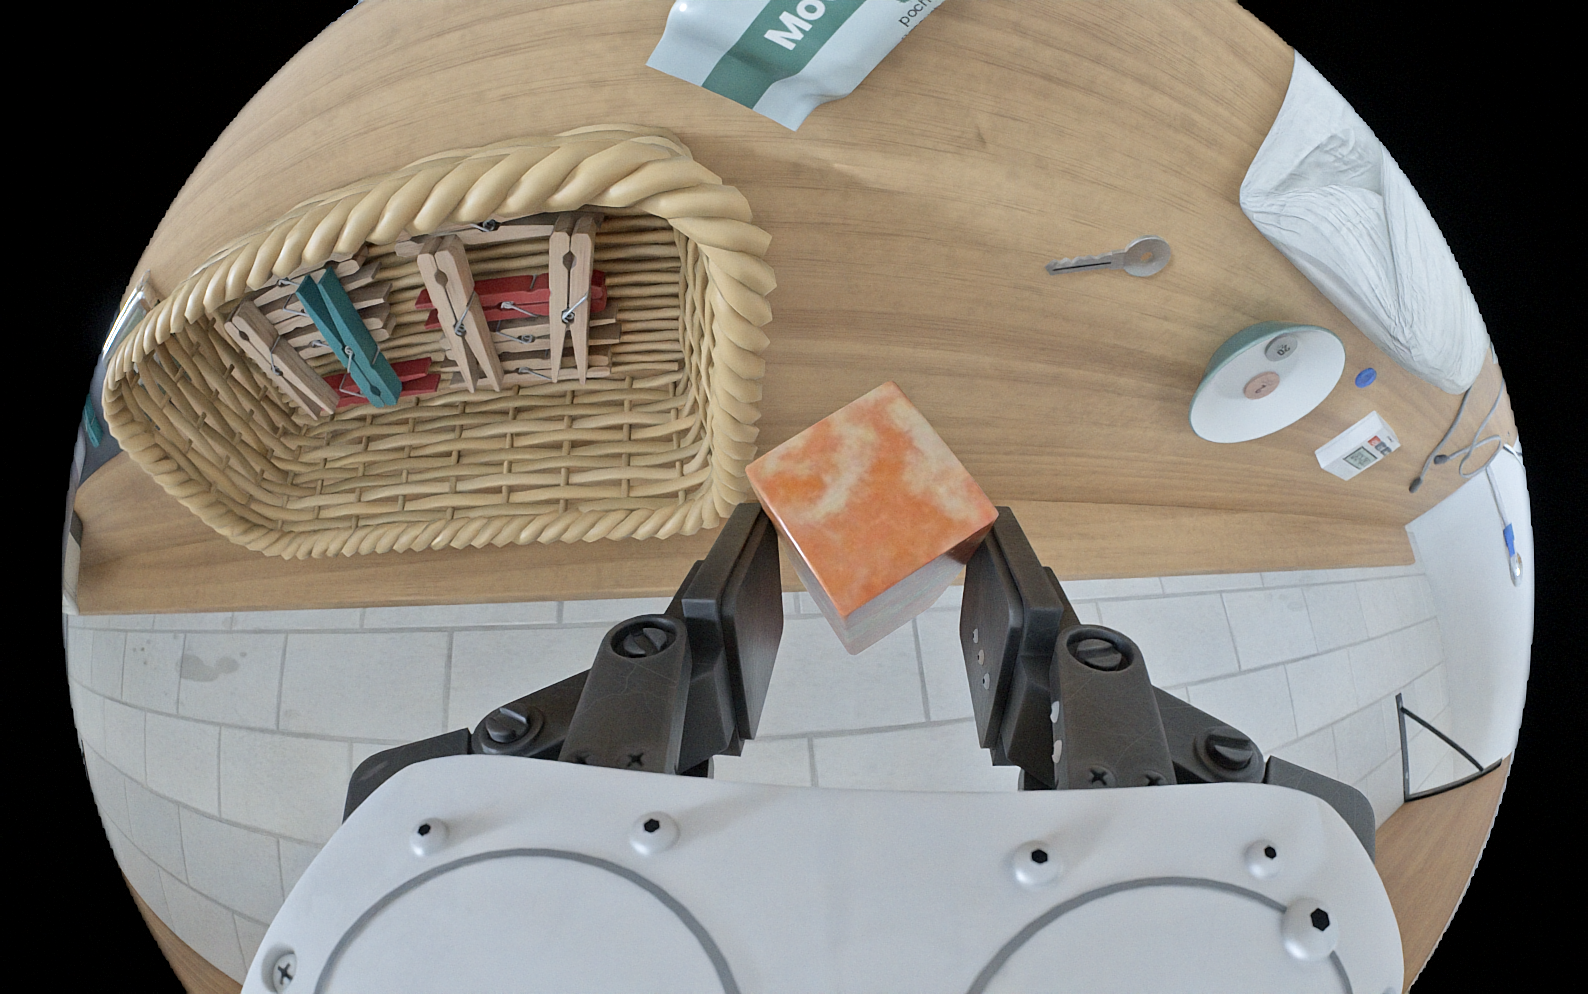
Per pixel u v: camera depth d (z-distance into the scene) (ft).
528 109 0.353
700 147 0.437
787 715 1.059
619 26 0.291
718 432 0.548
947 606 1.186
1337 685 1.272
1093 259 0.576
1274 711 1.202
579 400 0.738
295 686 0.917
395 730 0.934
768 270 0.368
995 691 0.263
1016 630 0.242
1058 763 0.177
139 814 0.630
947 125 0.421
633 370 0.731
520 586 1.025
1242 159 0.377
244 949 0.638
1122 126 0.388
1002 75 0.356
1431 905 0.401
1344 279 0.337
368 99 0.264
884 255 0.593
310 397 0.546
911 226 0.551
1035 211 0.521
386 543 0.664
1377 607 1.440
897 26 0.271
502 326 0.578
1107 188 0.474
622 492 0.727
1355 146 0.194
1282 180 0.341
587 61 0.320
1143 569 1.230
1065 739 0.174
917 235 0.564
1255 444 1.014
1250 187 0.383
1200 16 0.197
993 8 0.282
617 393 0.738
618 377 0.759
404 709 0.952
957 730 1.088
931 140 0.440
